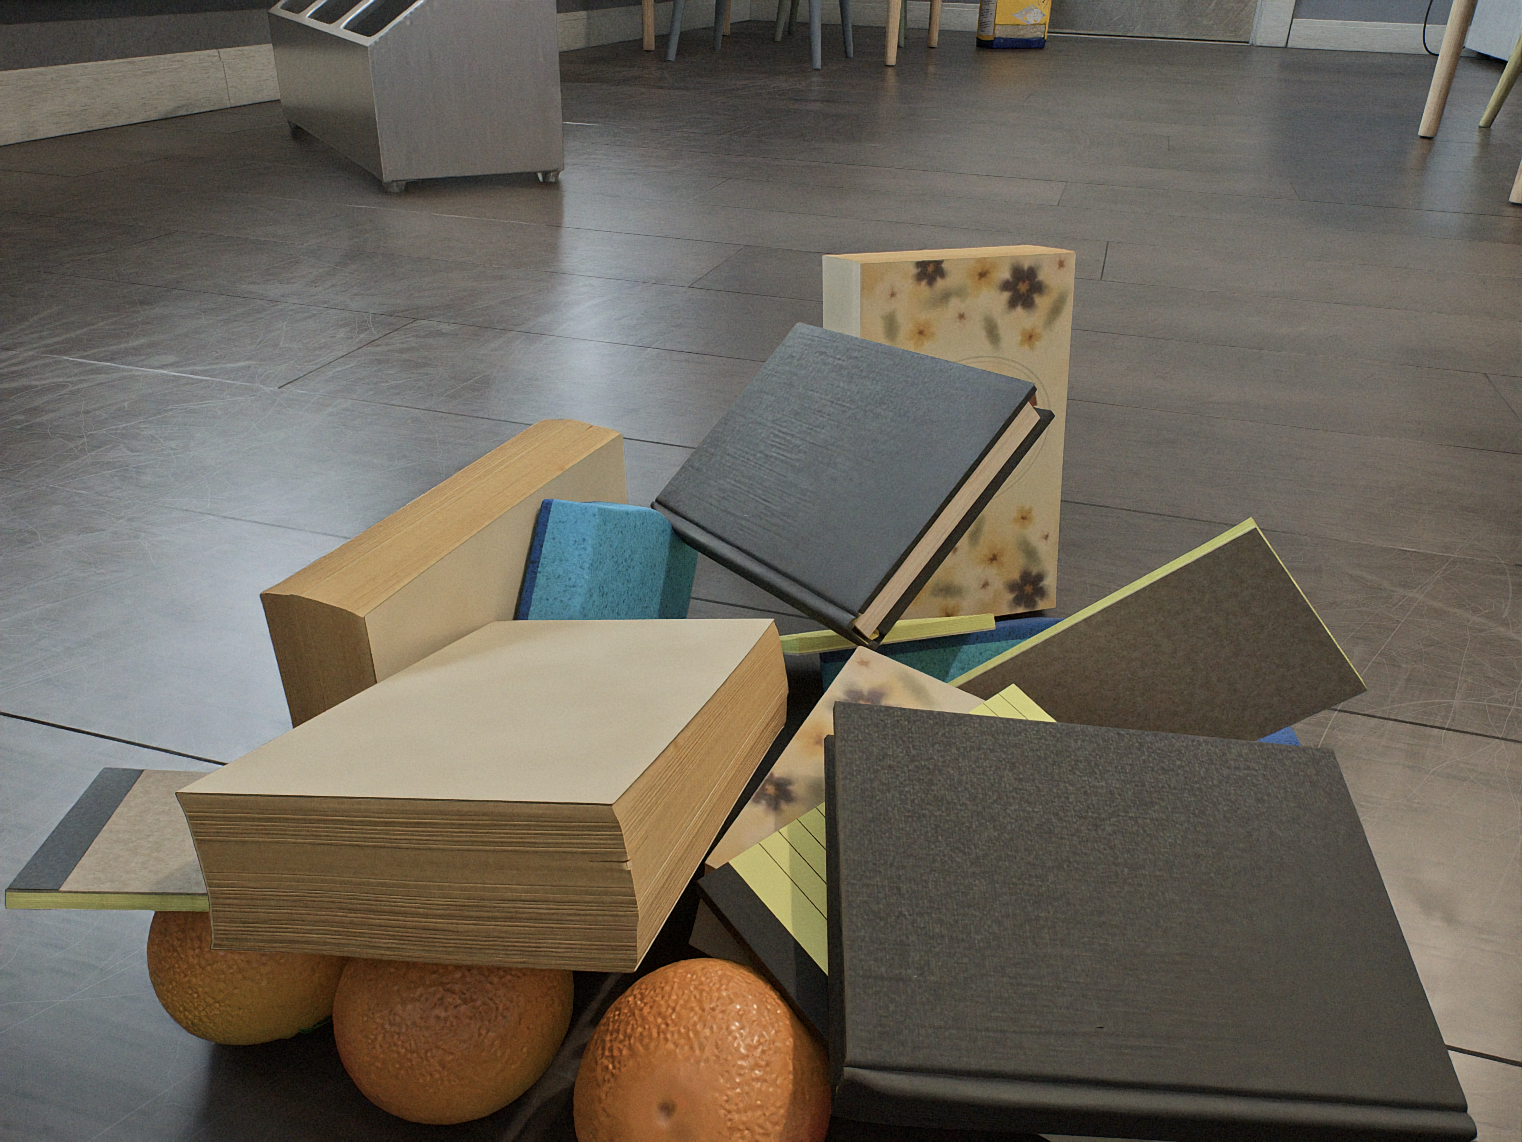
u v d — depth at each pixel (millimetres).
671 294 1124
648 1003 304
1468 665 578
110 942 395
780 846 339
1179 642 395
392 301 1073
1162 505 733
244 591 603
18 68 1719
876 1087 273
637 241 1312
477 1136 336
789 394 514
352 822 271
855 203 1539
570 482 484
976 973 295
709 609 602
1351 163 1962
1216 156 1985
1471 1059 371
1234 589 382
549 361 939
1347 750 513
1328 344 1047
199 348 939
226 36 2095
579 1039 366
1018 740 347
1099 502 734
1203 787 344
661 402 865
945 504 418
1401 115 2575
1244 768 351
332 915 278
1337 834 339
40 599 590
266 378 883
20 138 1726
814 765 371
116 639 560
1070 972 298
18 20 1707
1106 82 3016
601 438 511
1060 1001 293
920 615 579
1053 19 4553
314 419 814
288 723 506
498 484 463
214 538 654
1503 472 797
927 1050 280
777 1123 288
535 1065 324
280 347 948
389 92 1445
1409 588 647
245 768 293
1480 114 2634
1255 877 325
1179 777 346
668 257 1252
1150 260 1308
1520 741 523
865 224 1428
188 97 2018
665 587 514
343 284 1118
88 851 322
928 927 302
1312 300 1178
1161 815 335
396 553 410
